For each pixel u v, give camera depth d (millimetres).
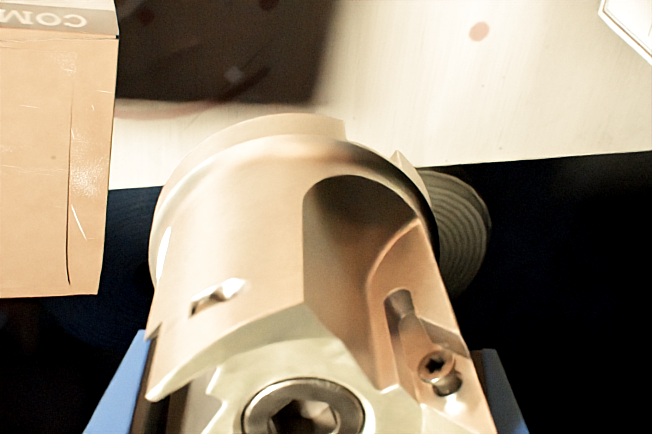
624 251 1668
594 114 409
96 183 230
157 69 336
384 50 357
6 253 236
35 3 208
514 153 412
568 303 1727
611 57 390
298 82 356
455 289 1050
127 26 322
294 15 336
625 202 1579
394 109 378
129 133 351
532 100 394
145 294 936
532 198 1511
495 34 366
